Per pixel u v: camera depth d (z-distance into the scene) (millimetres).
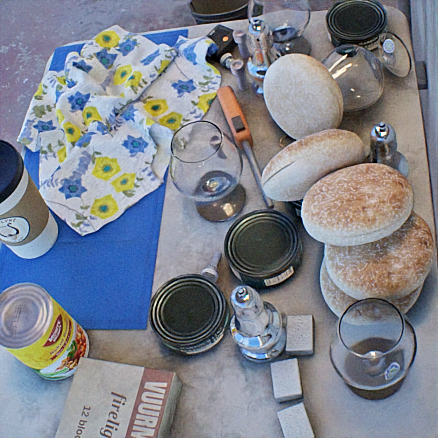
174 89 1004
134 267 858
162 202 905
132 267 859
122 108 994
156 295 793
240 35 979
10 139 2129
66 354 766
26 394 794
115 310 829
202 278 790
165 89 1013
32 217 850
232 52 1030
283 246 786
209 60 1032
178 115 980
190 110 979
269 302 736
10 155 820
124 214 910
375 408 678
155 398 715
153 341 794
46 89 1070
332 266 695
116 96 984
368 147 868
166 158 942
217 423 716
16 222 834
